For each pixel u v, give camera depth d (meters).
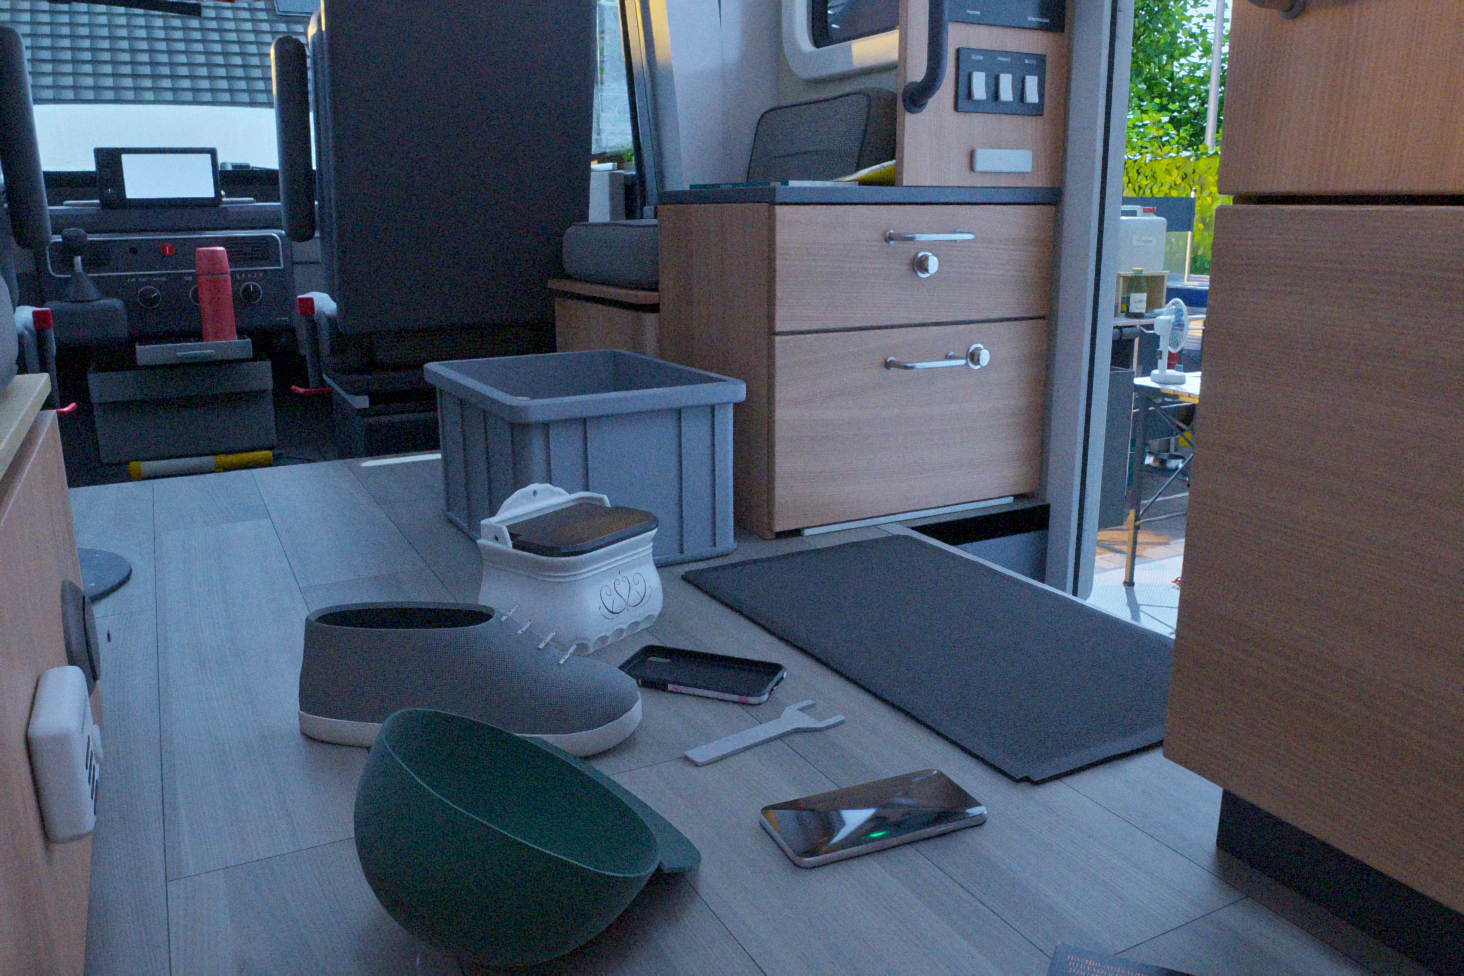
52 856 0.575
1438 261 0.519
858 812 0.777
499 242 1.982
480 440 1.365
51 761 0.549
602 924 0.606
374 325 1.941
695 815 0.793
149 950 0.643
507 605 1.087
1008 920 0.670
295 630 1.147
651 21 2.100
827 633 1.119
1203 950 0.639
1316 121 0.566
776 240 1.346
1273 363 0.607
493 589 1.102
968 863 0.730
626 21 2.191
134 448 2.596
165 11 1.279
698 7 2.063
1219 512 0.652
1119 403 1.761
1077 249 1.516
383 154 1.829
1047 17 1.453
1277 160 0.589
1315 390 0.586
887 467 1.497
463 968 0.630
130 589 1.274
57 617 0.738
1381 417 0.555
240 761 0.871
